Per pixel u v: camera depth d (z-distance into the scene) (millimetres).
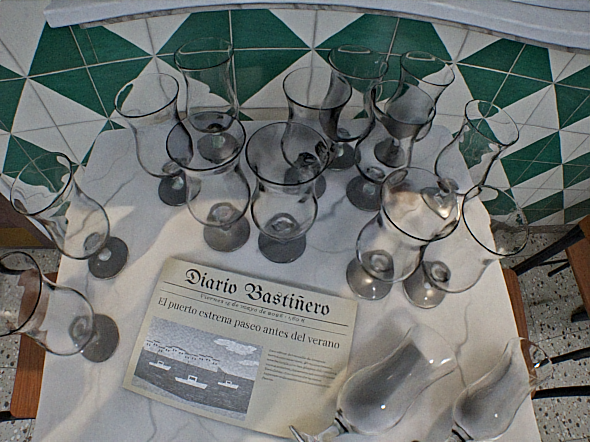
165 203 506
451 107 719
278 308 432
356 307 438
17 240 1129
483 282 470
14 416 566
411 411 377
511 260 1325
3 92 552
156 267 454
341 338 417
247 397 374
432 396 387
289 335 415
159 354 391
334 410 372
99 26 478
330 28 543
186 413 363
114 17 421
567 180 1005
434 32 545
